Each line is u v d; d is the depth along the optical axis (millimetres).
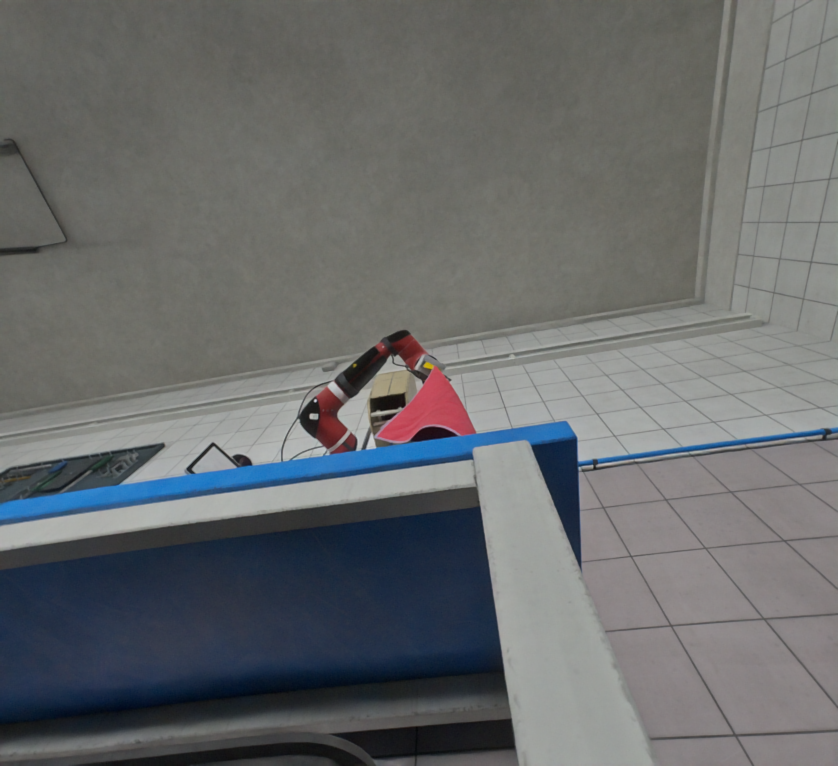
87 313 3190
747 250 2508
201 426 2533
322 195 2810
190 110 2624
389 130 2643
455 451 569
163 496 603
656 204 2787
